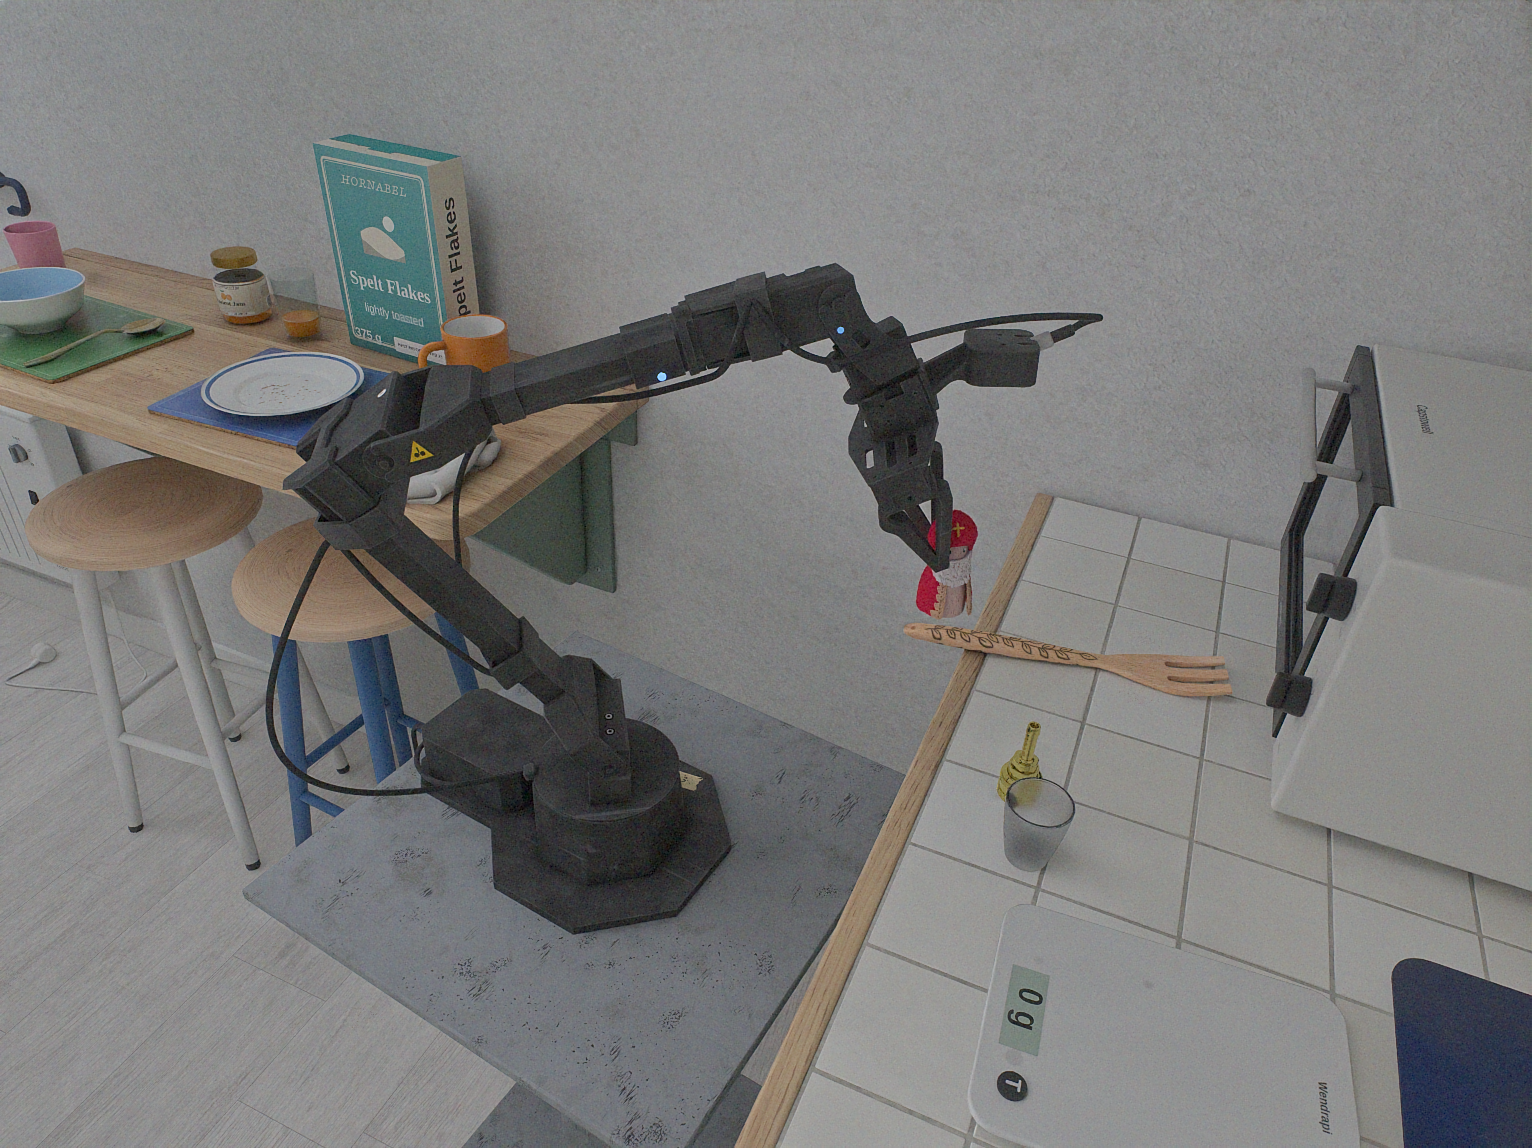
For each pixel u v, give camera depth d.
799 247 1.238
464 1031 0.767
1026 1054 0.634
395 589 1.453
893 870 0.771
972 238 1.151
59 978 1.645
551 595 1.717
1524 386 0.941
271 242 1.573
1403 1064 0.658
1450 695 0.711
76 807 1.934
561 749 0.898
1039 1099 0.611
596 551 1.608
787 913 0.868
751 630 1.577
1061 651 0.979
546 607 1.736
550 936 0.838
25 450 1.977
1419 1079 0.650
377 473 0.646
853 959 0.705
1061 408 1.208
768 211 1.231
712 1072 0.751
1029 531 1.181
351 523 0.657
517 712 0.975
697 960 0.827
